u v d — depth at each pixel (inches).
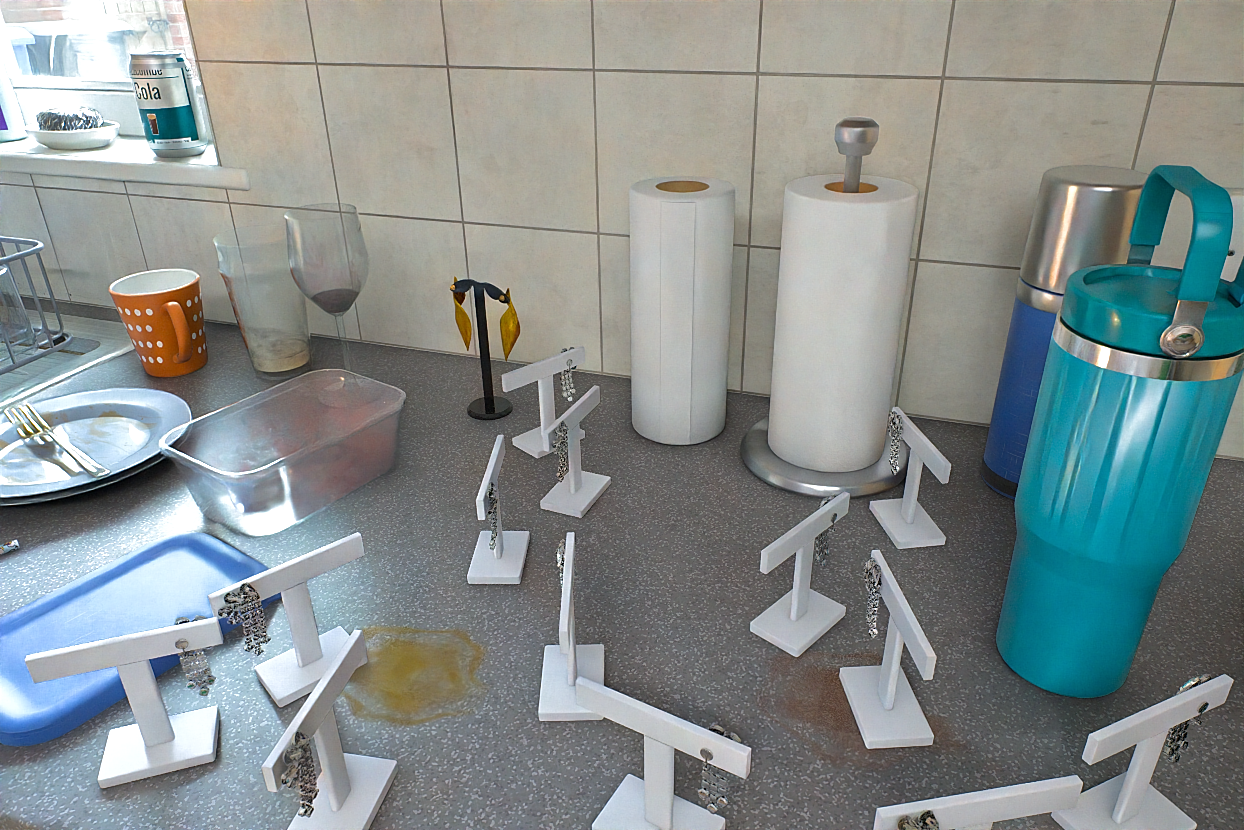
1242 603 23.35
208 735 19.42
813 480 28.30
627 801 17.74
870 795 18.11
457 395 35.42
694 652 21.95
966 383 32.00
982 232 29.57
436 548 26.05
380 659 21.85
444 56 33.24
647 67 30.90
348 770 18.52
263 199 38.99
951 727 19.69
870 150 25.59
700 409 30.88
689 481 29.26
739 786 18.35
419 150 35.33
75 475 29.06
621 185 33.12
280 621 23.21
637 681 21.09
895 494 28.38
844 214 24.90
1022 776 18.48
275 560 25.63
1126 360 16.57
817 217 25.31
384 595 24.12
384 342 40.22
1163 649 21.83
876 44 28.17
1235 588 23.91
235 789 18.45
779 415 29.03
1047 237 24.63
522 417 33.61
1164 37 25.59
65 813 17.97
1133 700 20.34
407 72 34.03
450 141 34.70
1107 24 25.91
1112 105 26.75
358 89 35.05
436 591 24.25
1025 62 27.02
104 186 41.78
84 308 45.29
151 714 18.84
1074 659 19.83
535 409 34.20
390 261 38.16
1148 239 18.52
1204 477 17.70
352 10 33.67
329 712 16.92
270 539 26.58
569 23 31.14
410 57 33.72
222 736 19.73
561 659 21.42
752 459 29.67
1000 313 30.53
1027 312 25.77
